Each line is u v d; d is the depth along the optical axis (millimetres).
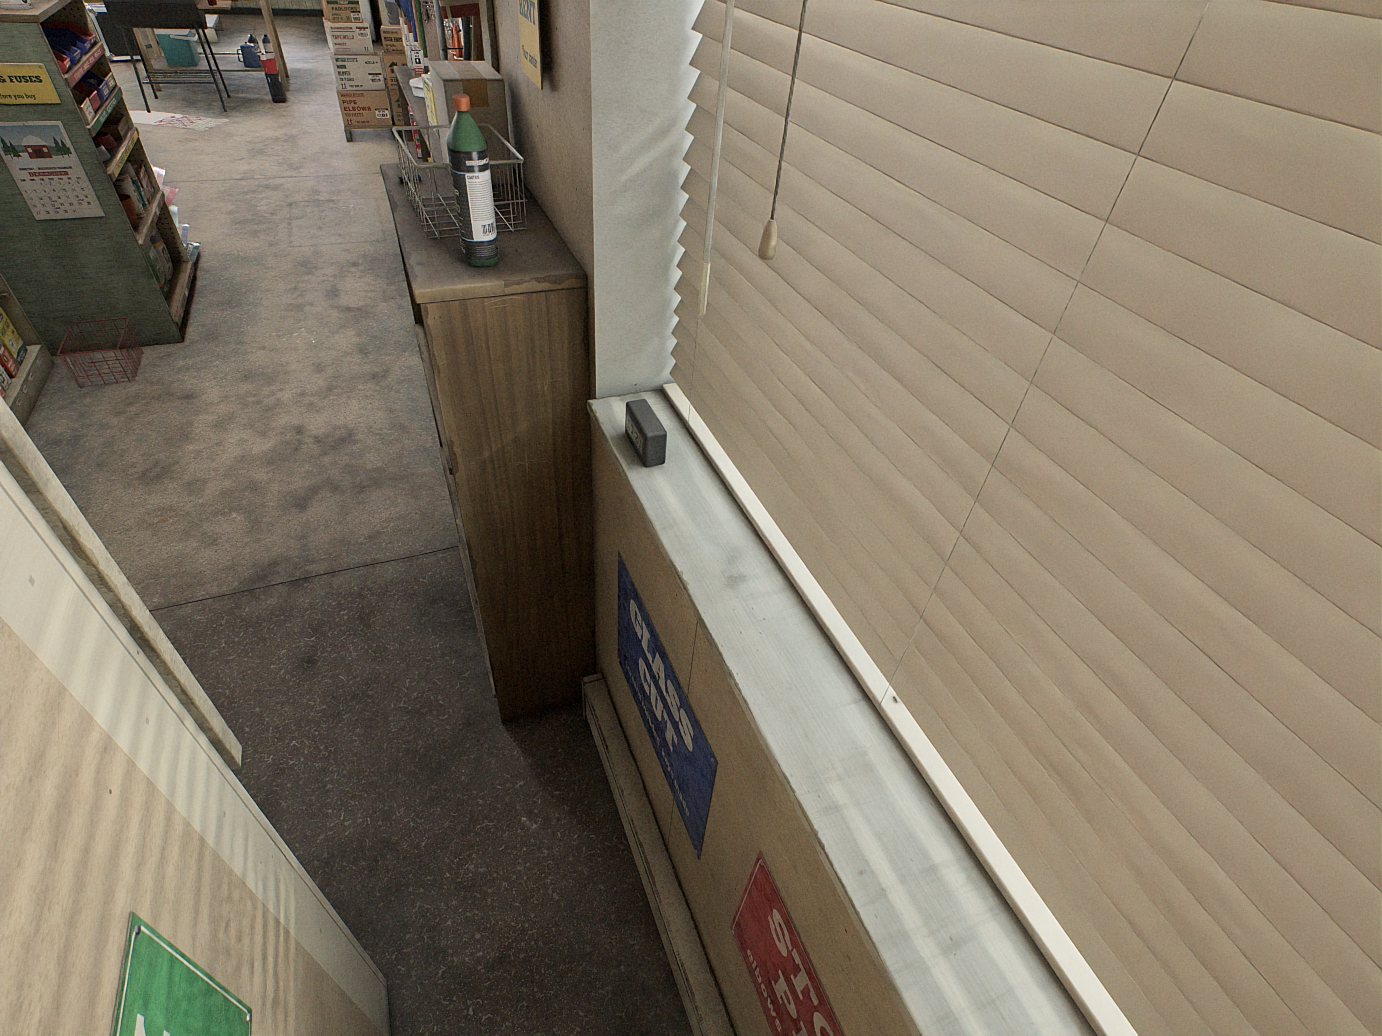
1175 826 539
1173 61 423
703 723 1120
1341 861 437
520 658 1837
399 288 3960
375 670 2099
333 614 2241
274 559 2395
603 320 1240
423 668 2116
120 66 7200
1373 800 403
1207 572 466
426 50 4247
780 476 1032
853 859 731
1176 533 484
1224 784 488
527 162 1481
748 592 998
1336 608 414
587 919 1640
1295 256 392
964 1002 643
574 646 1891
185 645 2116
